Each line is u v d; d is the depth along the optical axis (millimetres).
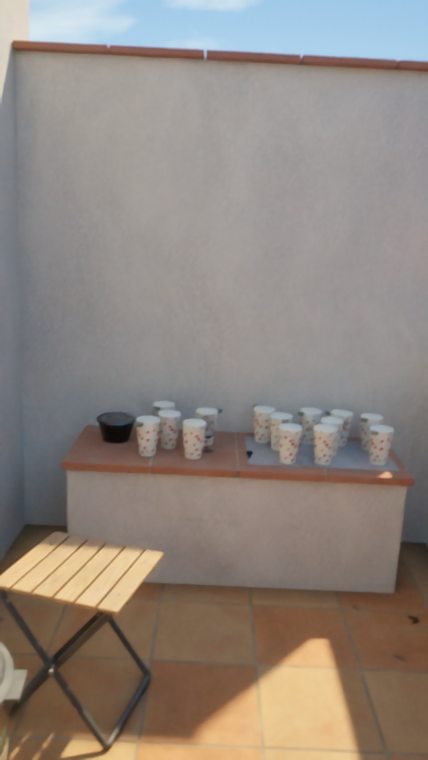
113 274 2538
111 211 2483
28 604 2216
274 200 2467
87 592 1577
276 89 2374
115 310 2572
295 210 2475
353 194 2463
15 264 2486
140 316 2577
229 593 2345
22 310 2578
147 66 2356
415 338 2591
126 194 2468
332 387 2641
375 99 2382
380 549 2354
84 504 2320
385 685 1904
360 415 2669
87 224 2495
